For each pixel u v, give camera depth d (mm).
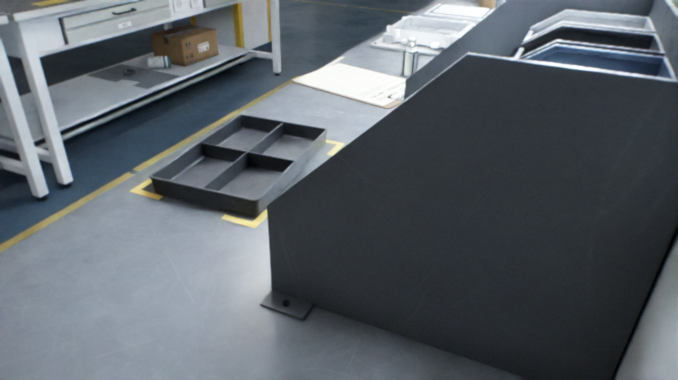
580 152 405
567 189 424
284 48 4912
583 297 463
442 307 537
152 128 3175
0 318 592
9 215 2293
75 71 4139
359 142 487
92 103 3007
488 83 411
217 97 3686
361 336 580
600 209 420
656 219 405
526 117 411
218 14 4272
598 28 688
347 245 553
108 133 3094
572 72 381
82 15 2353
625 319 456
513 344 521
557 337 494
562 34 708
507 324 512
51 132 2355
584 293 461
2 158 2409
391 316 574
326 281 592
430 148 459
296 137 1041
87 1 2339
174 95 3702
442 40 1639
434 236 500
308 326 592
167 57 3595
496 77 406
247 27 4353
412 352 562
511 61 396
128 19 2602
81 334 573
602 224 425
